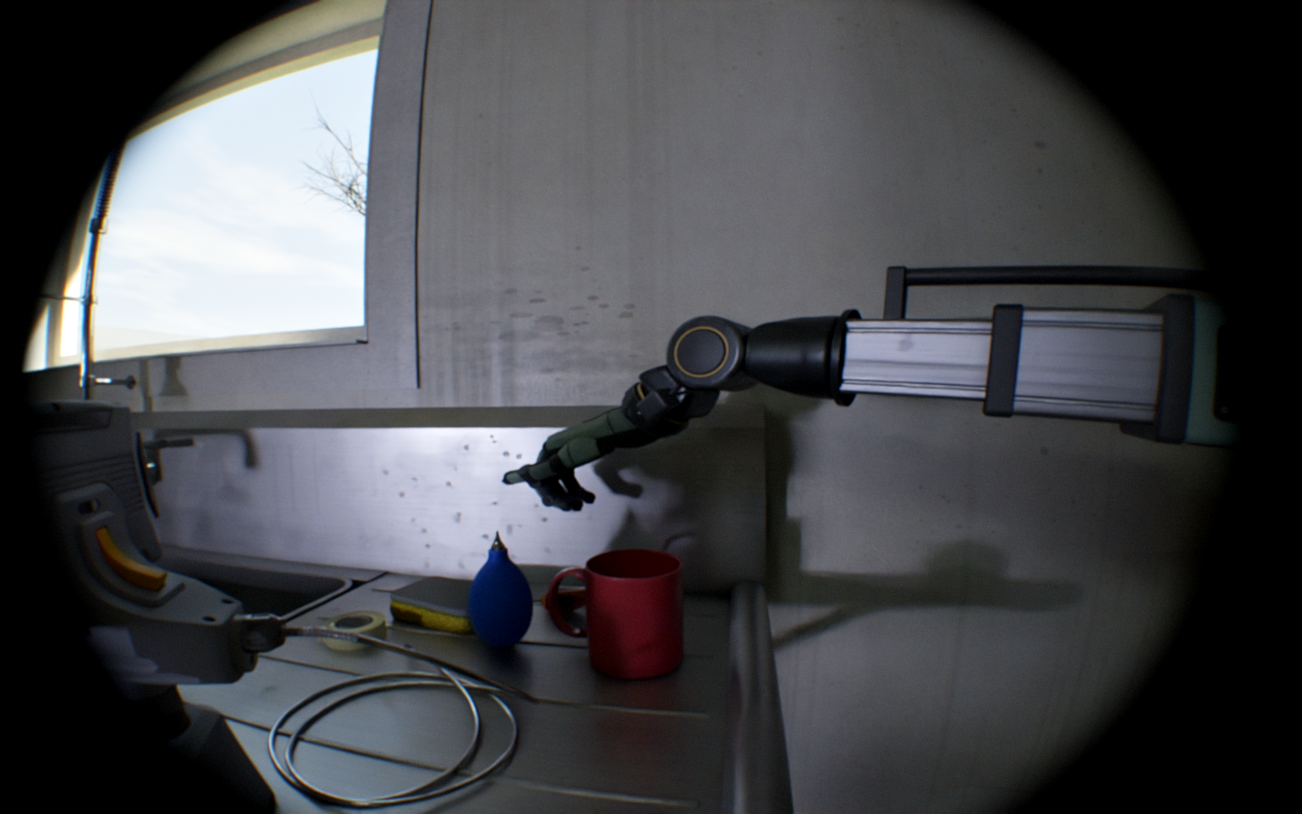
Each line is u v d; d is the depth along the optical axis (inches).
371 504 25.86
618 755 11.94
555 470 18.67
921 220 22.27
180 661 7.23
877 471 23.27
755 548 22.51
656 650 15.69
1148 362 9.84
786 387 15.03
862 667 23.83
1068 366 10.76
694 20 23.46
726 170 23.70
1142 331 9.86
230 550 27.90
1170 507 20.79
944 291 22.30
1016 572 22.33
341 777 10.60
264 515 27.23
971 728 22.97
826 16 22.30
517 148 25.47
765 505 22.34
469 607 17.36
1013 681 22.52
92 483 7.83
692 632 19.05
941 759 23.29
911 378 12.94
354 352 27.54
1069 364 10.74
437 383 26.95
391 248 26.82
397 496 25.55
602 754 11.99
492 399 26.44
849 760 24.15
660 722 13.36
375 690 14.60
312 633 8.64
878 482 23.29
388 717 13.31
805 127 22.92
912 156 22.14
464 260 26.30
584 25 24.46
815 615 24.12
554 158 25.15
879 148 22.38
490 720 13.40
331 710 13.44
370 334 27.30
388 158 26.61
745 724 12.12
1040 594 22.15
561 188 25.17
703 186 23.94
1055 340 10.87
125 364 31.12
